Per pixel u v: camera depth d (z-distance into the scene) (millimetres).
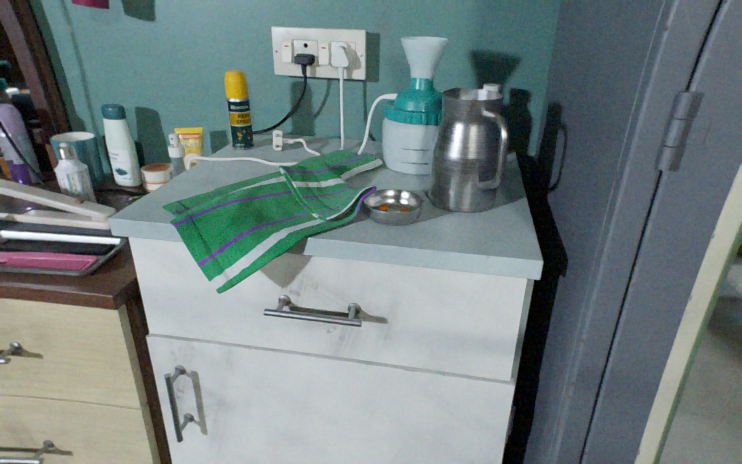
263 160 848
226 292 680
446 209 681
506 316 617
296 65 942
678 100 394
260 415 771
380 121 992
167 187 742
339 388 719
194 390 773
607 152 485
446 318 634
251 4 942
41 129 1095
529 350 799
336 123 1010
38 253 786
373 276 627
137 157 1062
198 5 961
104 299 704
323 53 918
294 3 927
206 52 997
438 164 667
